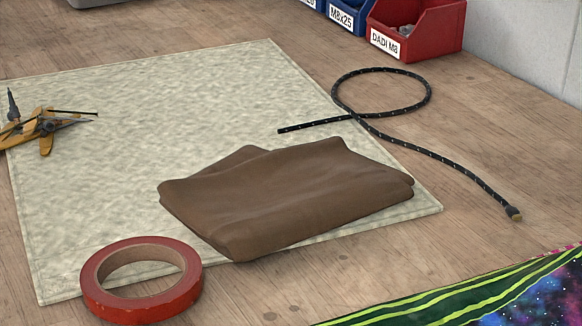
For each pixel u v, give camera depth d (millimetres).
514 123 953
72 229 771
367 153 888
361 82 1053
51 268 720
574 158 883
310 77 1057
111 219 785
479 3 1116
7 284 709
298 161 838
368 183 795
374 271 719
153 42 1175
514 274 681
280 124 947
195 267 689
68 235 763
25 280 713
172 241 721
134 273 713
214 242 730
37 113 952
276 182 806
